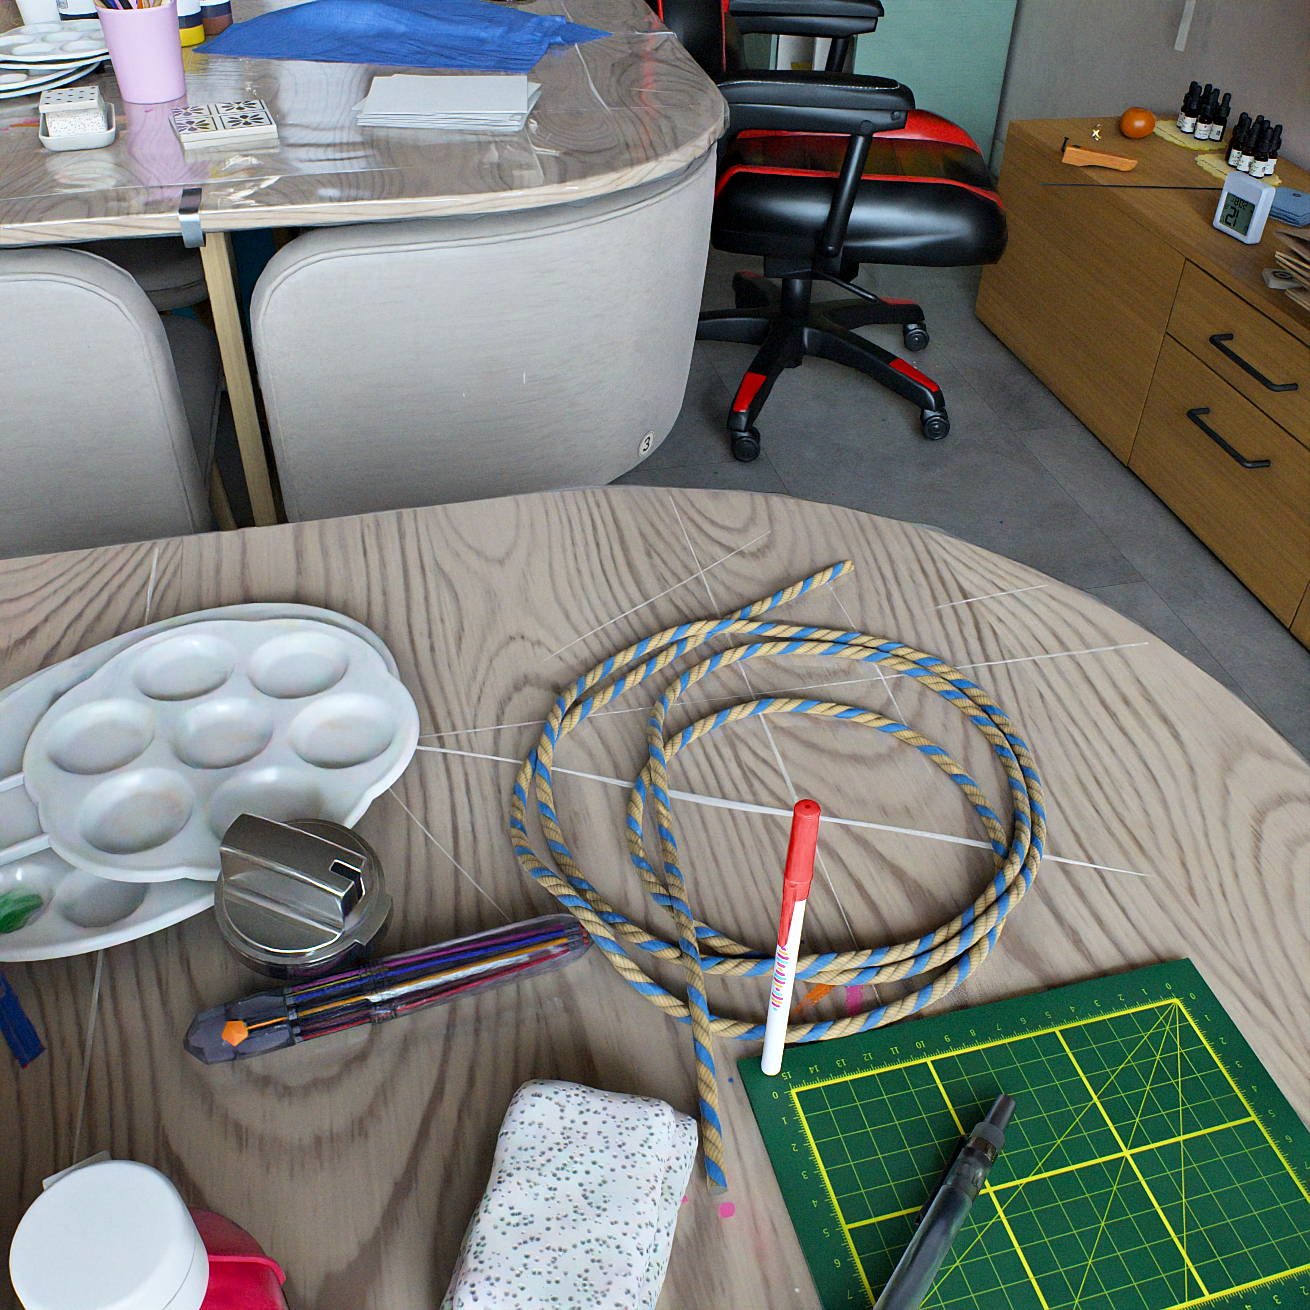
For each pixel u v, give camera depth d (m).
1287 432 1.814
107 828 0.496
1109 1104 0.433
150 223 1.053
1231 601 1.930
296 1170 0.412
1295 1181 0.412
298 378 1.164
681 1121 0.411
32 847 0.482
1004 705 0.597
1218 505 1.986
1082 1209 0.404
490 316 1.162
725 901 0.503
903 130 2.269
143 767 0.514
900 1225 0.399
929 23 3.125
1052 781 0.559
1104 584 1.956
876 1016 0.455
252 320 1.133
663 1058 0.448
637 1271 0.360
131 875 0.471
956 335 2.617
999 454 2.250
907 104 1.815
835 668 0.615
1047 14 3.040
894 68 3.176
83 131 1.163
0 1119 0.422
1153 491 2.151
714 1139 0.417
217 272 1.195
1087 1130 0.426
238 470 2.153
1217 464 1.975
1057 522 2.087
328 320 1.130
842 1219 0.400
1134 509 2.123
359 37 1.484
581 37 1.501
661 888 0.499
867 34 3.107
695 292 1.359
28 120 1.238
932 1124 0.427
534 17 1.523
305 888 0.435
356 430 1.213
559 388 1.246
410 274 1.119
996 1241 0.396
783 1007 0.414
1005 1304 0.380
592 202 1.170
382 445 1.231
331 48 1.447
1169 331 2.046
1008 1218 0.401
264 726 0.542
